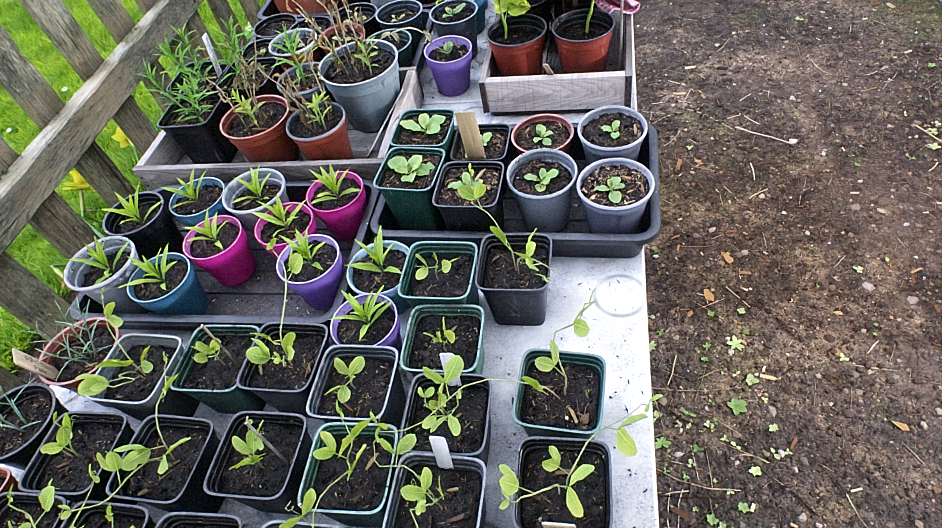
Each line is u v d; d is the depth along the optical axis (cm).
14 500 60.1
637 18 251.4
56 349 72.0
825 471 126.5
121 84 130.2
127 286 76.5
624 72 91.1
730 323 152.3
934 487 121.7
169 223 85.8
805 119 196.5
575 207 84.1
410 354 64.9
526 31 101.2
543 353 60.9
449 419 55.1
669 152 196.4
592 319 71.9
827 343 145.0
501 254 71.2
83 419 65.2
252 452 58.1
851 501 122.1
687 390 142.3
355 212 82.0
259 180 87.7
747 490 126.0
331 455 55.6
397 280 72.7
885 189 172.6
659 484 129.6
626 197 73.2
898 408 132.8
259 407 70.0
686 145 197.4
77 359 69.6
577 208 83.9
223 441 59.5
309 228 78.7
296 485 58.5
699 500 126.4
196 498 59.5
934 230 161.2
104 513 58.2
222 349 69.5
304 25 118.2
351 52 98.9
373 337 67.4
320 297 75.9
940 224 162.1
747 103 206.0
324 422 68.5
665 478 130.2
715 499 126.0
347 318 66.4
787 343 146.5
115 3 134.3
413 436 52.6
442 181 78.1
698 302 157.8
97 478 54.2
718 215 175.8
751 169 185.9
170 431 63.0
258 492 57.2
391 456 57.6
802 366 142.1
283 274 75.1
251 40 119.7
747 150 191.4
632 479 59.3
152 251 85.2
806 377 140.2
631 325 70.6
